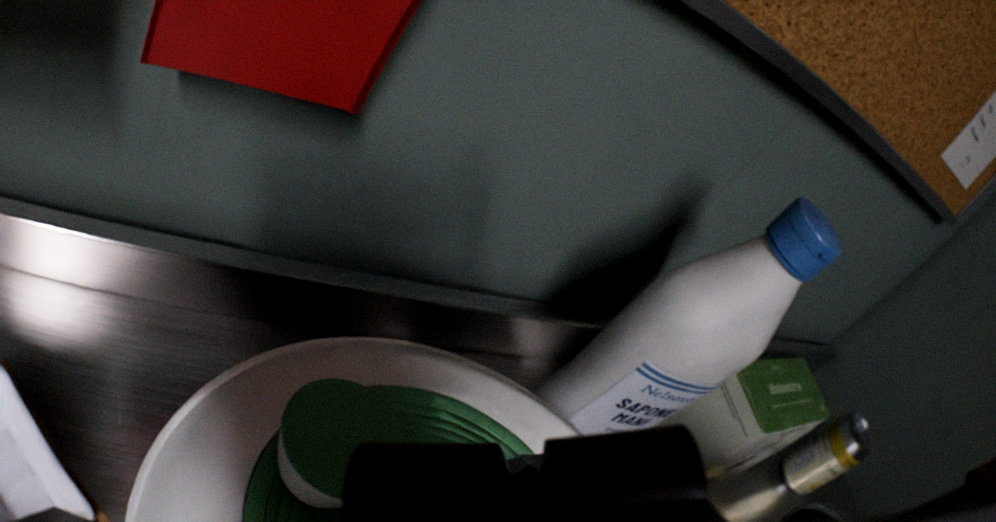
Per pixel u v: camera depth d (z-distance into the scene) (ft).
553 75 1.137
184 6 0.638
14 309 0.936
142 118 0.955
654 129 1.311
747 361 1.147
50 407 0.889
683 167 1.434
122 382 1.050
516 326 1.628
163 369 1.136
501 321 1.591
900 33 1.092
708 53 1.160
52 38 0.728
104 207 1.087
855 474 2.418
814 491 2.156
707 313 1.054
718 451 1.557
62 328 1.013
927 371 2.216
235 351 1.280
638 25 1.075
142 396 1.065
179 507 0.541
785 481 2.053
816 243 0.948
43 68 0.765
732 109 1.305
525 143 1.266
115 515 0.857
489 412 0.863
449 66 1.069
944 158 1.546
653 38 1.107
